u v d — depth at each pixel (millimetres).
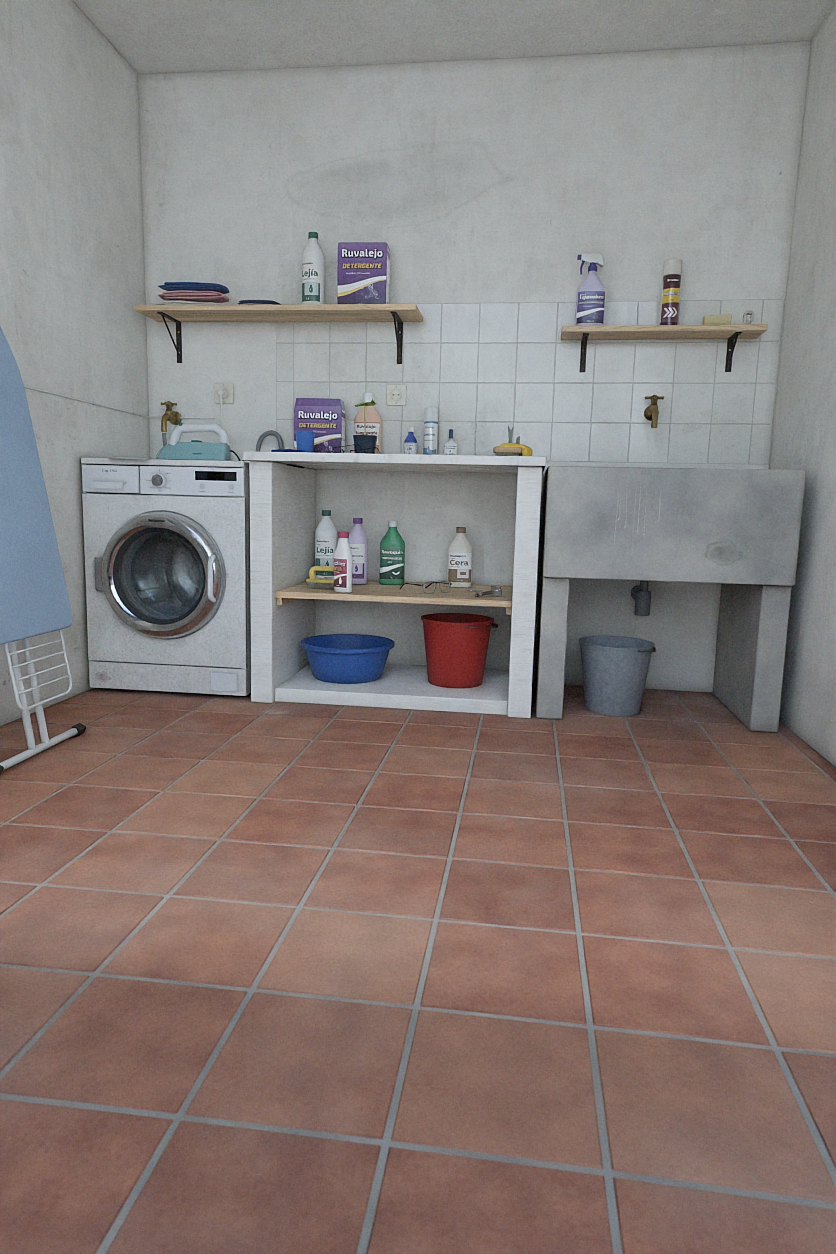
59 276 2684
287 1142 898
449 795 1975
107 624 2895
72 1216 804
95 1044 1051
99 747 2289
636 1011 1146
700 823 1842
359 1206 820
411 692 2840
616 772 2183
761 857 1670
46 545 2250
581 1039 1083
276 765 2175
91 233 2864
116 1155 877
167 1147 889
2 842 1651
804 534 2622
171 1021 1099
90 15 2787
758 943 1337
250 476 2726
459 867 1583
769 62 2856
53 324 2661
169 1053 1036
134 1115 933
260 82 3093
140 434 3272
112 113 2976
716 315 2902
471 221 3061
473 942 1313
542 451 3145
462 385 3150
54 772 2074
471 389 3148
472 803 1926
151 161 3190
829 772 2236
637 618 3189
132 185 3136
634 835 1763
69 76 2705
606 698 2773
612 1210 827
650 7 2656
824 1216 827
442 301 3117
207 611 2794
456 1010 1140
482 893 1479
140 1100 956
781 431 2915
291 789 1989
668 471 2511
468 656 2893
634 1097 980
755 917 1422
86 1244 775
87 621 2904
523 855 1645
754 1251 786
